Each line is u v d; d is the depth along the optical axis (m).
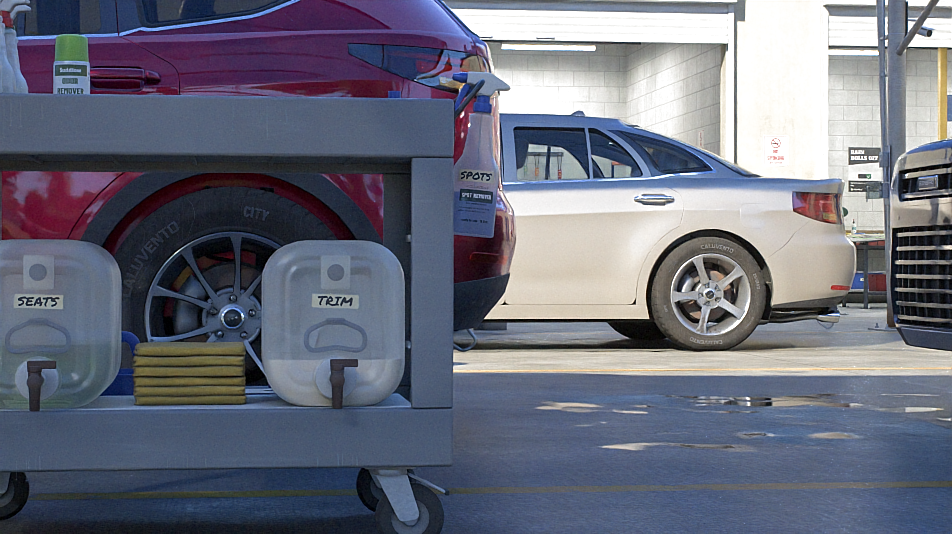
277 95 5.220
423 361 3.274
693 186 11.038
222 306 5.223
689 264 11.003
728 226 11.016
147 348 3.308
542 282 10.912
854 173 24.802
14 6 3.583
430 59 5.388
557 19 17.727
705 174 11.116
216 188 5.210
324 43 5.268
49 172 5.128
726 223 11.015
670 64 21.975
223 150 3.230
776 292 11.083
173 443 3.219
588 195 10.944
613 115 24.389
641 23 17.828
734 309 11.032
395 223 3.870
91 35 5.209
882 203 24.856
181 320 5.252
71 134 3.197
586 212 10.921
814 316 11.503
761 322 11.593
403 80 5.316
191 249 5.177
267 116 3.240
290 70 5.235
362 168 3.859
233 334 5.226
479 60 5.630
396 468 3.294
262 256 5.259
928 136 24.937
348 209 5.224
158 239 5.145
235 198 5.177
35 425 3.189
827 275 11.205
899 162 6.761
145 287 5.152
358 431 3.260
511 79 24.217
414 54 5.362
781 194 11.118
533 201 10.897
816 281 11.174
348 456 3.258
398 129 3.269
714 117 19.977
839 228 11.330
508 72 24.212
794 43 18.100
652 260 10.954
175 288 5.421
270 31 5.274
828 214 11.247
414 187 3.273
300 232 5.196
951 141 6.277
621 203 10.959
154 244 5.145
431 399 3.276
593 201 10.941
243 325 5.228
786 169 18.090
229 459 3.231
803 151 18.111
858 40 18.104
